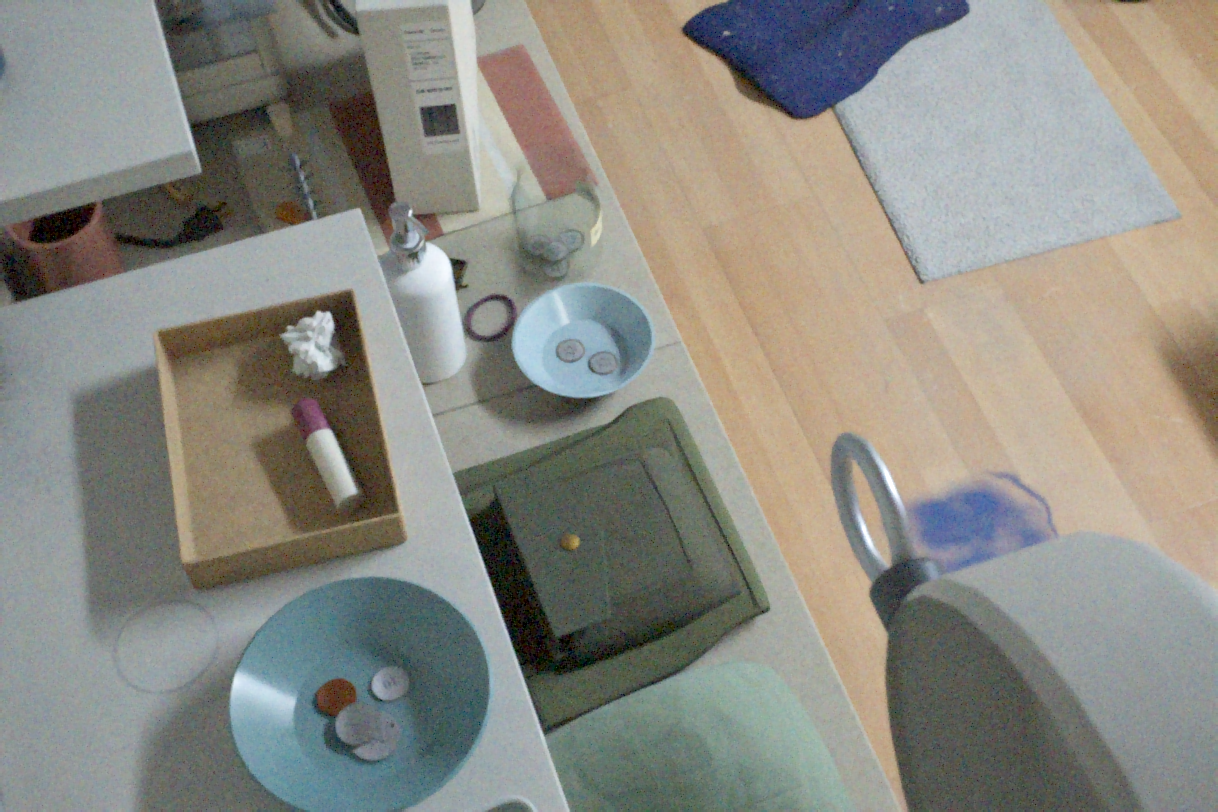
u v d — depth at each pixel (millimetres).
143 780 792
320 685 810
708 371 2547
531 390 1420
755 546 1328
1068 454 2440
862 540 394
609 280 1484
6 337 943
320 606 816
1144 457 2432
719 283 2641
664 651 1267
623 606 1253
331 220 983
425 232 1276
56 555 862
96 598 847
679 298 2627
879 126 2810
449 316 1371
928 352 2551
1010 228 2676
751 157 2788
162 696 816
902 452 2453
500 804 715
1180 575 263
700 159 2789
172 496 848
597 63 2924
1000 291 2612
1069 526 2373
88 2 1008
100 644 833
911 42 2918
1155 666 247
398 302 1337
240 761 767
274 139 1590
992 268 2638
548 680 1258
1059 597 264
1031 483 2415
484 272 1494
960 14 2928
